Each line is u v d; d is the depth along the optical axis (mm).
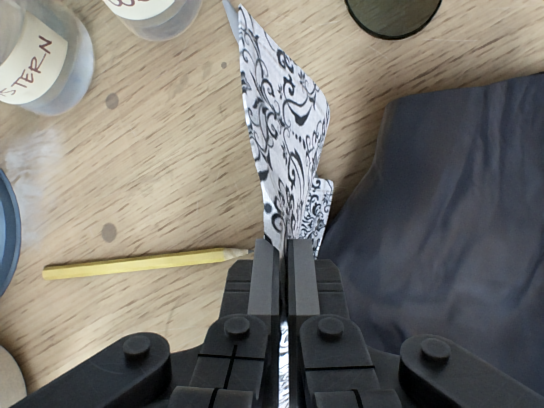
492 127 256
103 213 332
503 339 290
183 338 320
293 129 160
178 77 330
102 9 340
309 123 172
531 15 301
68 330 331
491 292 286
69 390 79
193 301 320
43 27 270
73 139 338
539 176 274
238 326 90
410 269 272
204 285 320
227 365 83
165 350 87
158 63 332
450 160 246
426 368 81
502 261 277
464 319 291
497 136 261
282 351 147
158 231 326
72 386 79
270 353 94
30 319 335
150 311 324
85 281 331
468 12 306
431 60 308
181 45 331
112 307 328
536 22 300
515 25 302
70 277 328
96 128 336
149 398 83
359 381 79
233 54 326
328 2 319
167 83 331
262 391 82
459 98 241
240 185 320
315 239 293
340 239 275
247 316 96
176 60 331
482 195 262
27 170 341
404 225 254
